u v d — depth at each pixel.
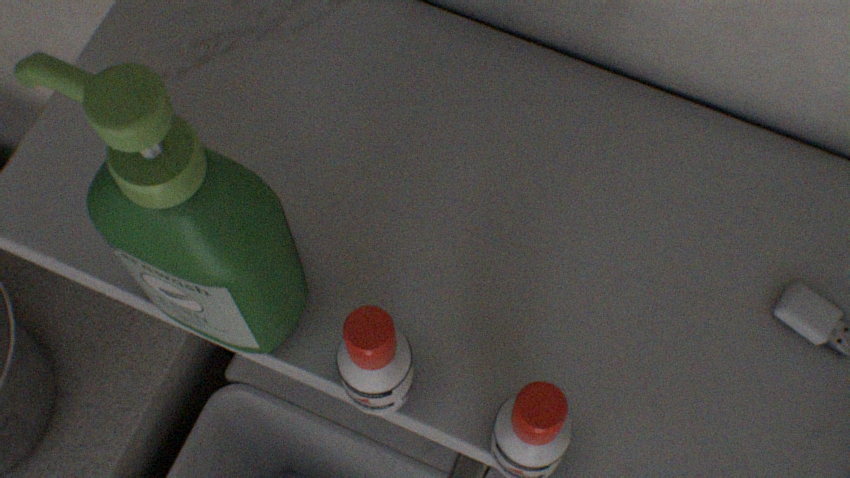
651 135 0.503
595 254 0.480
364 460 1.081
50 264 0.488
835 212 0.487
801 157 0.498
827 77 0.458
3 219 0.489
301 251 0.482
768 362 0.460
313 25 0.528
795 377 0.457
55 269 0.494
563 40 0.518
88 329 1.018
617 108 0.509
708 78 0.495
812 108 0.481
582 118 0.507
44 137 0.505
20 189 0.495
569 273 0.477
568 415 0.408
